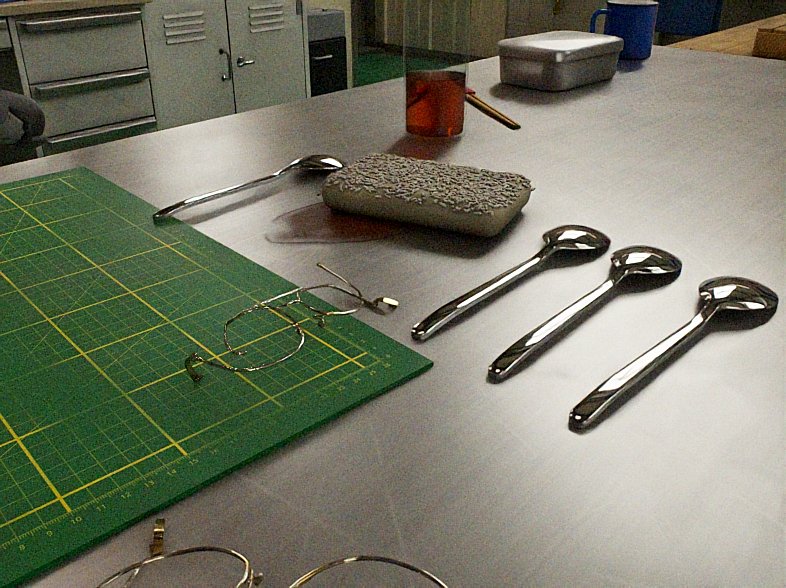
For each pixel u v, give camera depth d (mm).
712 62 1170
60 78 2136
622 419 339
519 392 359
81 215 562
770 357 387
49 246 509
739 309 417
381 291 455
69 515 280
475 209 515
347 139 762
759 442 324
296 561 265
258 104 2976
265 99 2995
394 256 501
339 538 274
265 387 357
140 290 449
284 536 275
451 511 287
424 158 703
